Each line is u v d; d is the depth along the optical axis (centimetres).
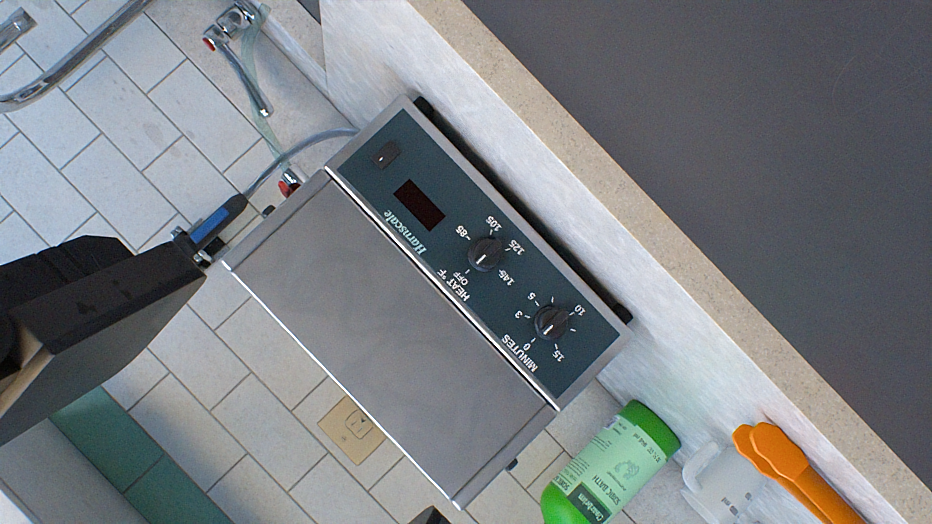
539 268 95.2
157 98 138.3
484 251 92.3
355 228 93.9
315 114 139.2
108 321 11.3
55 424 133.2
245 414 135.7
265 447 135.6
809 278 60.8
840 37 40.6
